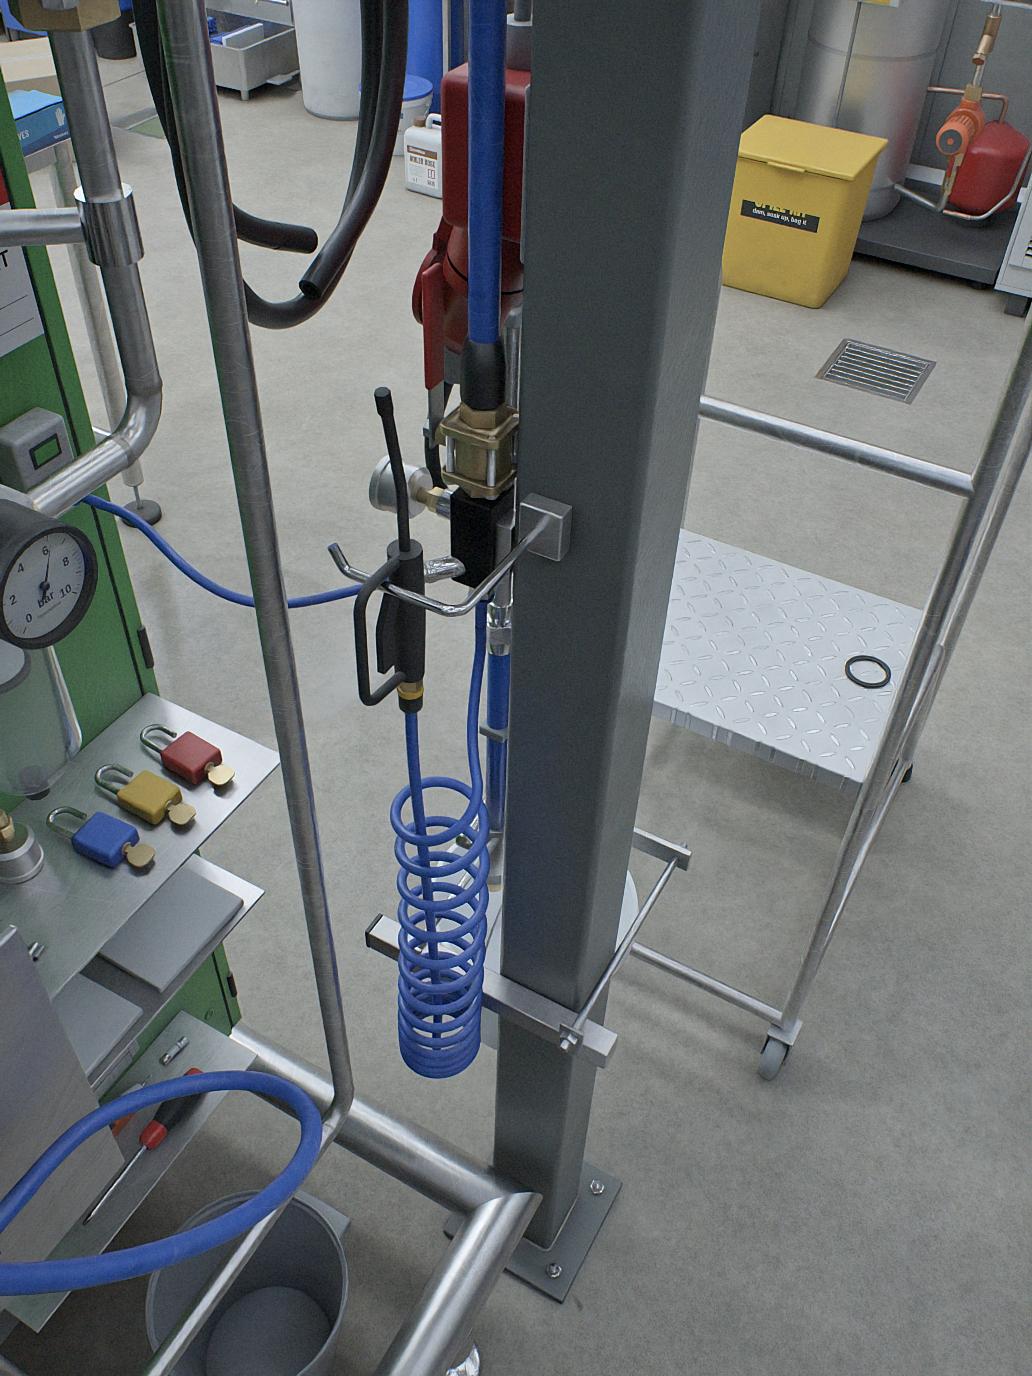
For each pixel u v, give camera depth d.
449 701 2.574
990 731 2.548
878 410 3.484
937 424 3.437
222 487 3.125
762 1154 1.867
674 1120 1.904
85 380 3.497
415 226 4.328
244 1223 0.471
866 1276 1.739
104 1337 1.656
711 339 1.946
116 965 1.159
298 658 2.660
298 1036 1.994
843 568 2.942
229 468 3.189
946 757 2.490
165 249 4.141
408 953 1.161
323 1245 1.568
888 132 4.014
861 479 3.224
